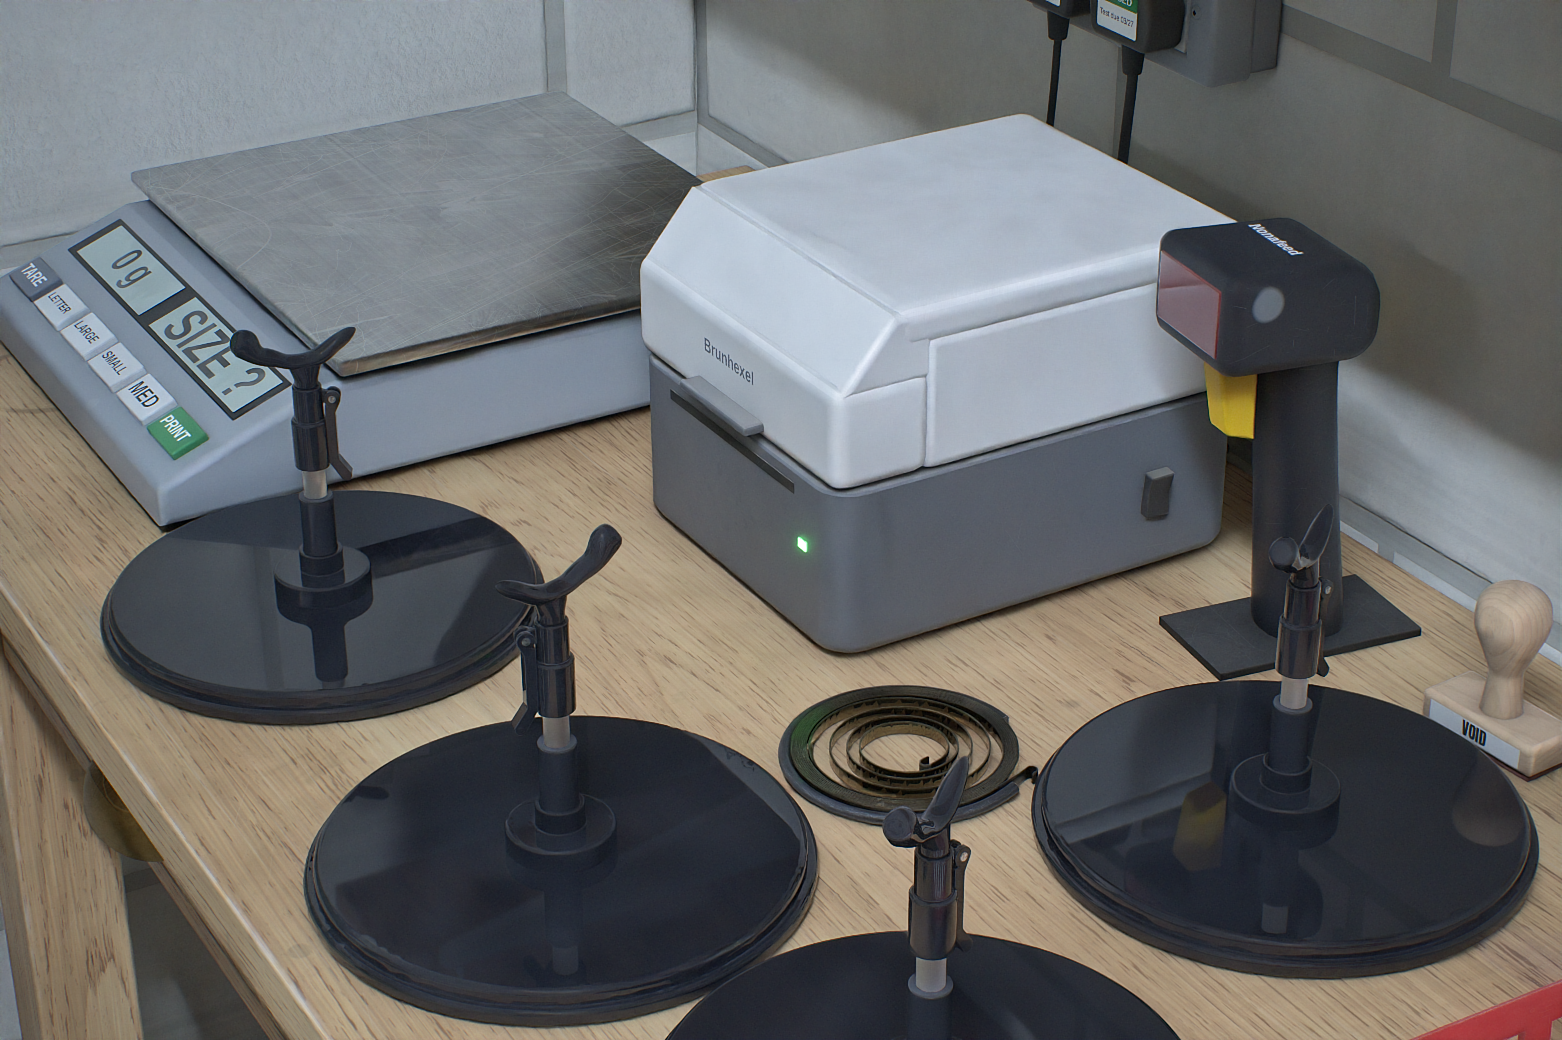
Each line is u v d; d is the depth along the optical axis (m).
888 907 1.113
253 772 1.198
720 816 1.143
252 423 1.383
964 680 1.263
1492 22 1.236
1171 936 1.083
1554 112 1.217
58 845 1.654
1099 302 1.261
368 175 1.601
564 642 1.081
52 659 1.283
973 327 1.231
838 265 1.252
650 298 1.339
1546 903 1.114
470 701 1.248
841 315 1.231
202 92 1.710
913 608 1.276
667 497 1.376
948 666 1.274
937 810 0.940
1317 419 1.235
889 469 1.237
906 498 1.248
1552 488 1.273
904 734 1.224
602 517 1.399
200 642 1.265
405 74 1.774
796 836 1.130
